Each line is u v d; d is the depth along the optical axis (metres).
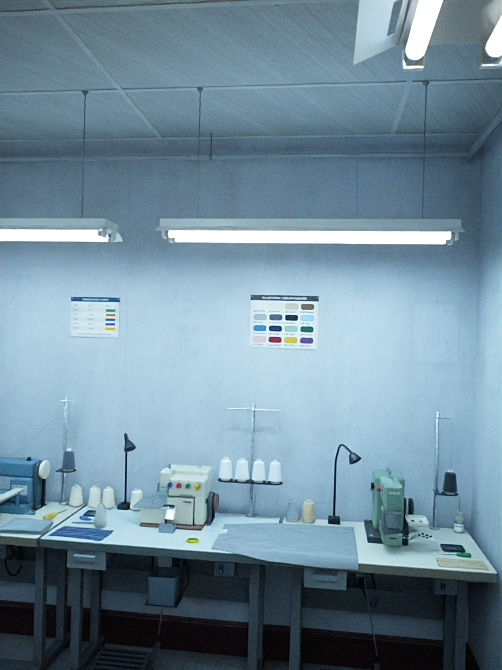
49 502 3.140
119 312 3.138
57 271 3.187
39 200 3.199
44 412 3.198
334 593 2.900
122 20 1.937
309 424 3.014
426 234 2.269
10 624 3.210
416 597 2.850
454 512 2.922
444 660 2.799
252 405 2.990
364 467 2.978
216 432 3.076
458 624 2.564
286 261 3.027
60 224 2.452
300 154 2.929
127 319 3.137
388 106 2.593
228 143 3.064
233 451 3.065
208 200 3.079
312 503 2.919
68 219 2.448
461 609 2.562
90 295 3.163
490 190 2.734
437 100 2.513
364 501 2.979
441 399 2.929
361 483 2.981
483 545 2.680
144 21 1.940
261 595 2.912
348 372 2.988
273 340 3.032
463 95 2.454
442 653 2.836
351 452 2.745
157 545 2.552
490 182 2.738
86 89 2.501
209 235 2.380
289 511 2.921
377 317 2.968
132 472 3.135
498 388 2.517
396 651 2.945
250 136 3.027
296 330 3.017
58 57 2.214
